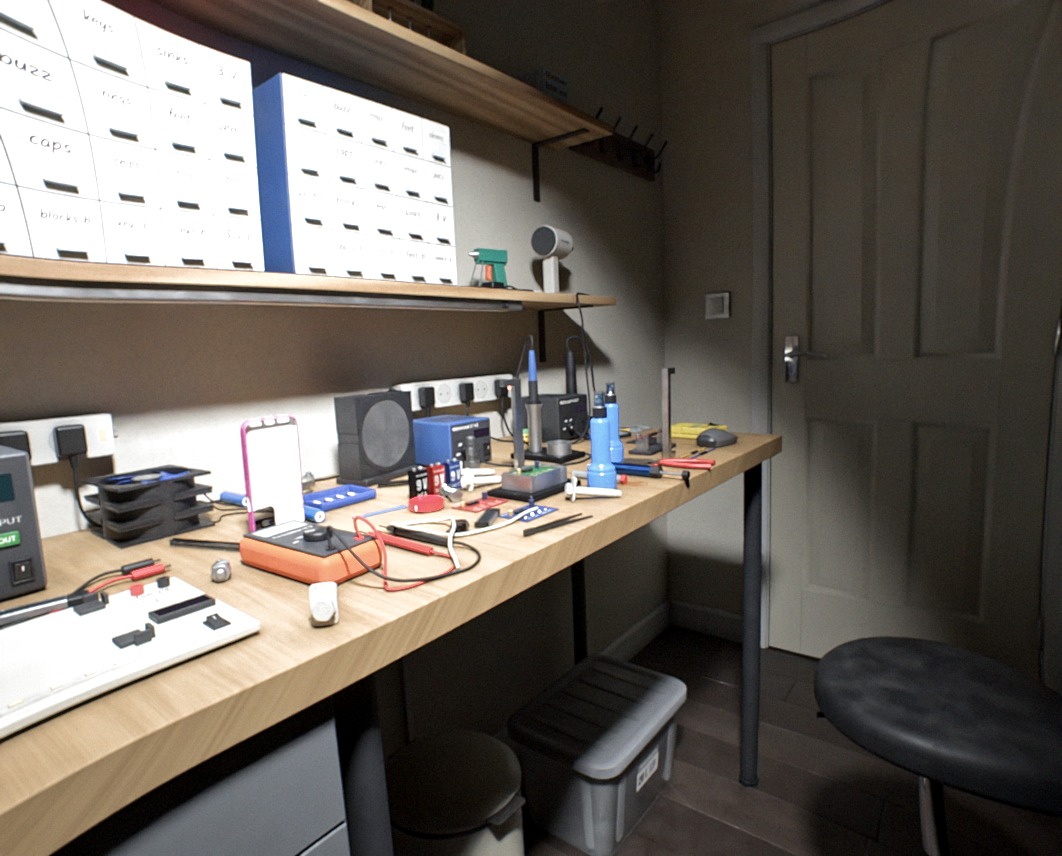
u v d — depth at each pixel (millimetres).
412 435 1130
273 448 767
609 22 1834
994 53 1574
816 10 1772
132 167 703
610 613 2006
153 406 899
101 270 676
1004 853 1304
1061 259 1531
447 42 1215
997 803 1414
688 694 1874
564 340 1728
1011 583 1671
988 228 1608
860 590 1930
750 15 1898
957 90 1615
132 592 549
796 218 1900
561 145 1592
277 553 618
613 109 1873
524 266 1571
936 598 1792
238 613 508
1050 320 1553
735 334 2064
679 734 1682
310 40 980
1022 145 1552
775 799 1416
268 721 427
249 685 417
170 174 736
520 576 649
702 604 2268
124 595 553
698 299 2128
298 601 559
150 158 717
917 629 1830
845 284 1842
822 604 2000
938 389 1721
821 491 1962
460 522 745
